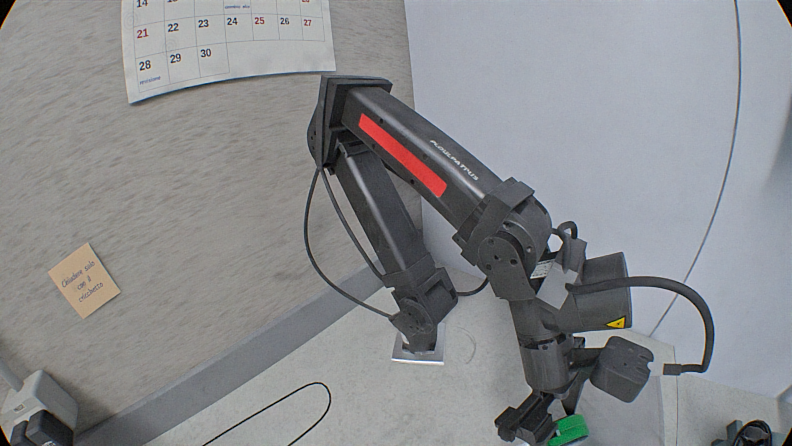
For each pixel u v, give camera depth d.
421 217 0.616
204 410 0.255
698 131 0.155
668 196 0.222
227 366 0.288
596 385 0.128
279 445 0.228
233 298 0.302
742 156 0.108
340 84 0.219
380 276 0.317
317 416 0.275
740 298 0.135
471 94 0.395
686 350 0.225
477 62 0.357
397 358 0.355
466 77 0.385
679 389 0.205
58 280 0.102
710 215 0.172
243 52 0.223
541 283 0.168
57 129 0.082
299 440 0.239
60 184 0.098
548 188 0.370
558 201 0.365
